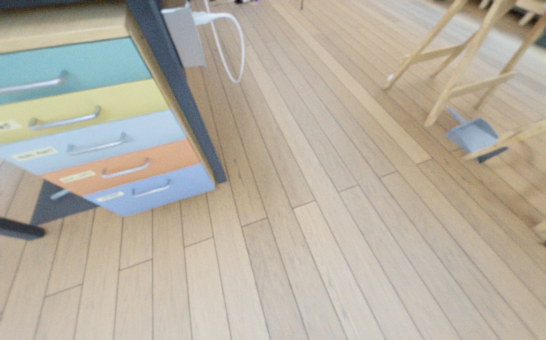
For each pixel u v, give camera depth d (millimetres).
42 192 848
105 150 476
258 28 1796
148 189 656
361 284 679
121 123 435
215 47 1587
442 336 605
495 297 664
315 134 1070
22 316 615
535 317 636
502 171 954
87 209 810
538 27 901
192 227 779
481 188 899
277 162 962
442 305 649
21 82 318
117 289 659
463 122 1075
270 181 901
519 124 1142
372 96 1265
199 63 414
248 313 629
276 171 932
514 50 1643
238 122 1112
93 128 421
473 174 942
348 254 732
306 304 645
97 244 737
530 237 779
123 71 356
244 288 667
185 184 708
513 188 902
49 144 415
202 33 1722
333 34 1754
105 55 328
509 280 693
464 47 1179
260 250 735
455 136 1036
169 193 718
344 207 836
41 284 663
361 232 779
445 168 958
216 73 1381
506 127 1126
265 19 1911
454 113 1102
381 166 959
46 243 736
